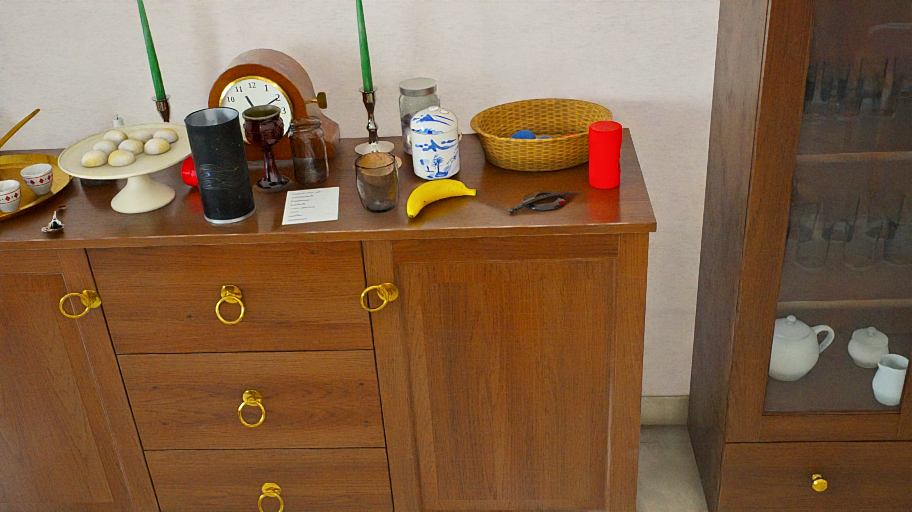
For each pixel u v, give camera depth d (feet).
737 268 6.134
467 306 6.016
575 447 6.535
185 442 6.703
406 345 6.216
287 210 6.043
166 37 6.854
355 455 6.676
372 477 6.769
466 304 6.009
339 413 6.497
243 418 6.566
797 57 5.303
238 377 6.392
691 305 7.724
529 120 6.826
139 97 7.094
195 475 6.853
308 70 6.918
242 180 5.884
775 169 5.641
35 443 6.791
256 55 6.509
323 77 6.938
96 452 6.801
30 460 6.875
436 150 6.187
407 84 6.567
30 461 6.880
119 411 6.596
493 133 6.716
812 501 6.902
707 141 7.019
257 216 5.999
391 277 5.937
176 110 7.130
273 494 6.832
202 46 6.872
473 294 5.970
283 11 6.713
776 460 6.732
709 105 6.881
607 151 5.905
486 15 6.648
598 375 6.237
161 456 6.781
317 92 6.998
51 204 6.356
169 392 6.488
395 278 5.943
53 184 6.631
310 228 5.804
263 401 6.482
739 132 5.978
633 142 7.055
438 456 6.643
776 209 5.769
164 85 7.036
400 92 6.561
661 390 8.161
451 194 6.037
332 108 7.053
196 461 6.786
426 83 6.561
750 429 6.609
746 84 5.759
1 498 7.080
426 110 6.237
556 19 6.634
